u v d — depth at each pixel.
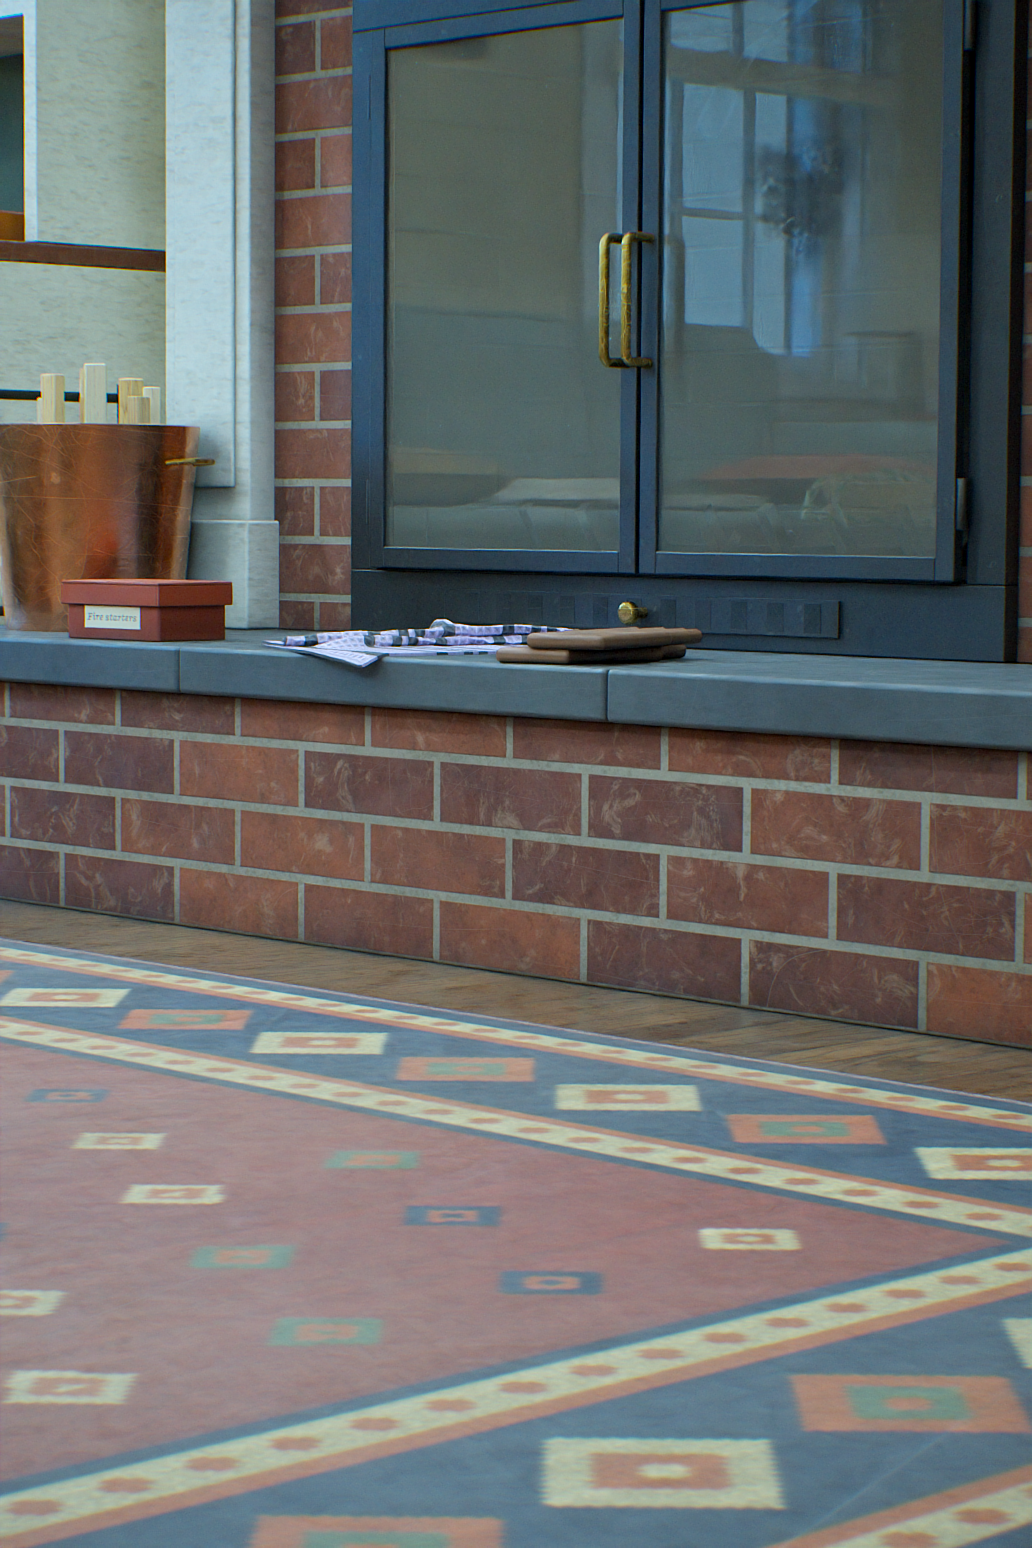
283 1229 2.068
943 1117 2.467
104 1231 2.059
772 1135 2.391
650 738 3.109
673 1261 1.987
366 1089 2.569
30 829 3.801
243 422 4.045
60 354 4.858
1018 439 3.268
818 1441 1.604
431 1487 1.524
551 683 3.169
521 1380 1.713
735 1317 1.850
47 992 3.072
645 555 3.583
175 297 4.116
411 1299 1.887
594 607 3.656
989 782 2.833
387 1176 2.235
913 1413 1.655
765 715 2.981
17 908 3.764
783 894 3.002
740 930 3.041
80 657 3.686
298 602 4.047
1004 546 3.265
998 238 3.252
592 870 3.171
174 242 4.121
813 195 3.399
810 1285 1.928
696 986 3.083
